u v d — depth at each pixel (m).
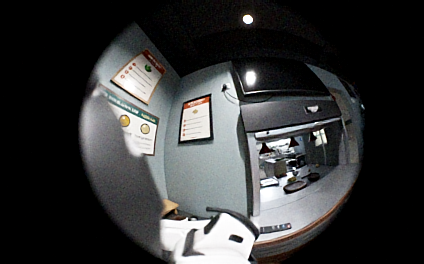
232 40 0.823
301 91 0.427
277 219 0.198
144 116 0.476
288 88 0.458
